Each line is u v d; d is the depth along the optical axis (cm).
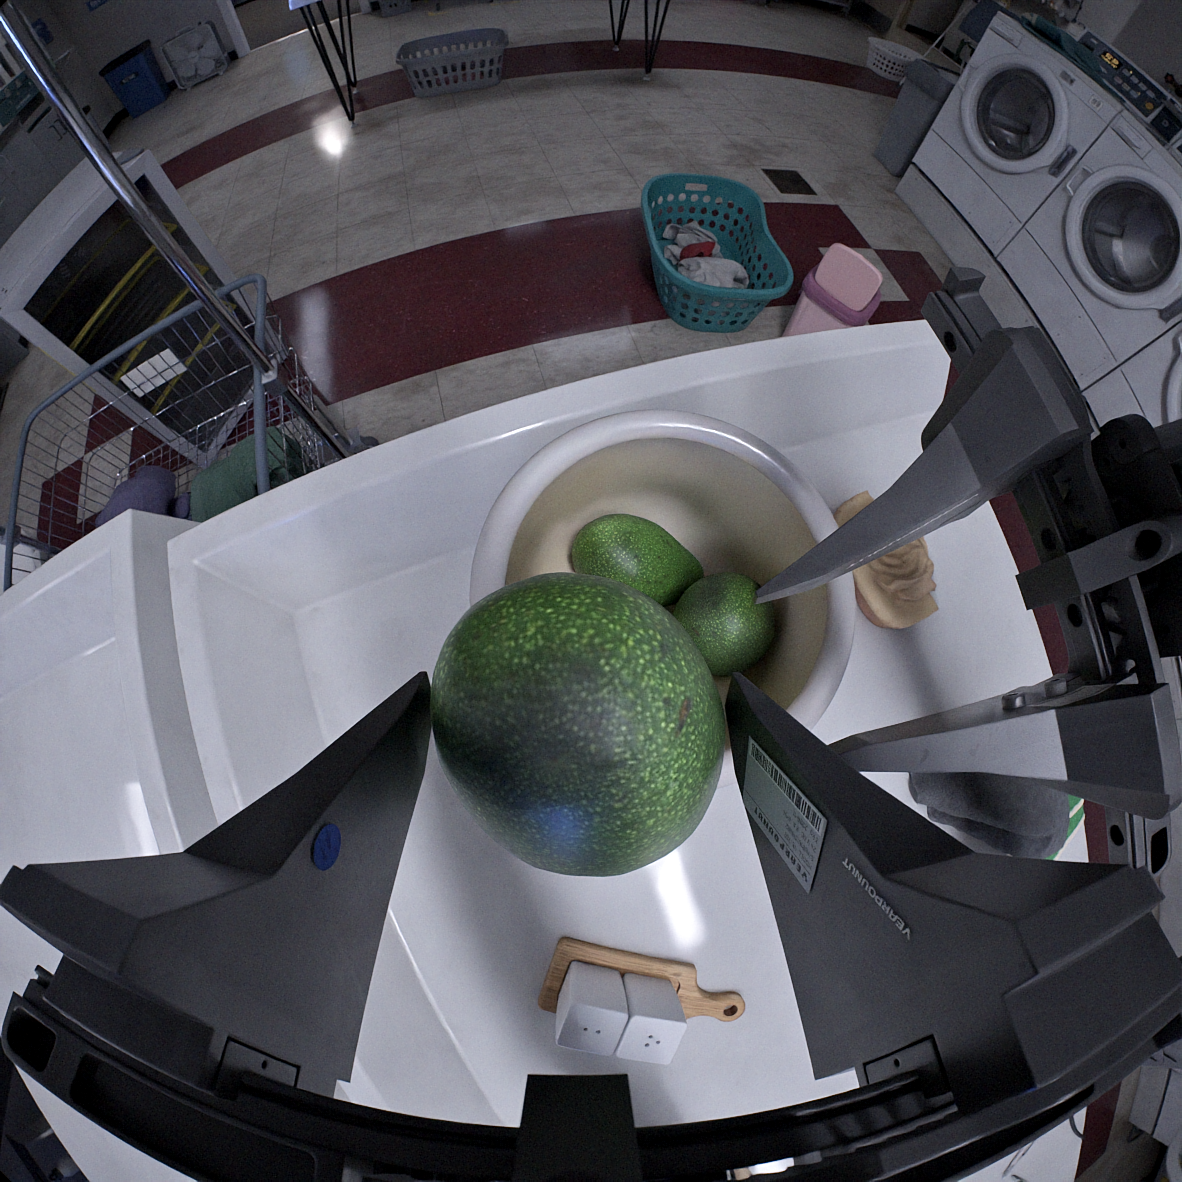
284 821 5.7
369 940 6.9
